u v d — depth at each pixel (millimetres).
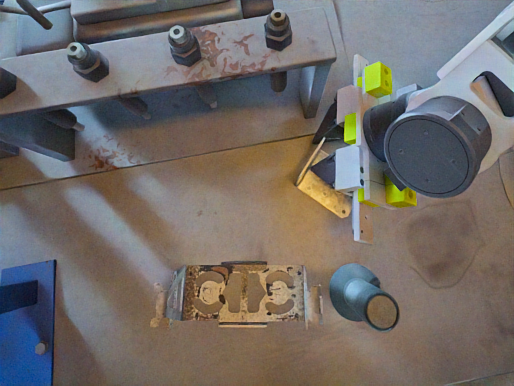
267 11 513
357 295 370
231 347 441
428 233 477
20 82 334
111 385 431
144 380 432
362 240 375
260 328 446
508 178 495
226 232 484
